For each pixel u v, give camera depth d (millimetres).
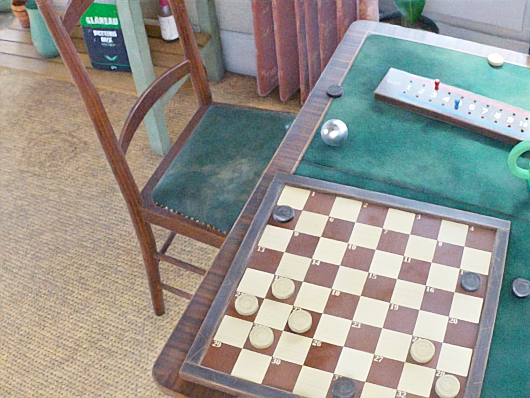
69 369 1661
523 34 2261
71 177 2143
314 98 1168
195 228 1369
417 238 926
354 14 2029
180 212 1395
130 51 1879
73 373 1652
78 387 1623
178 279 1830
